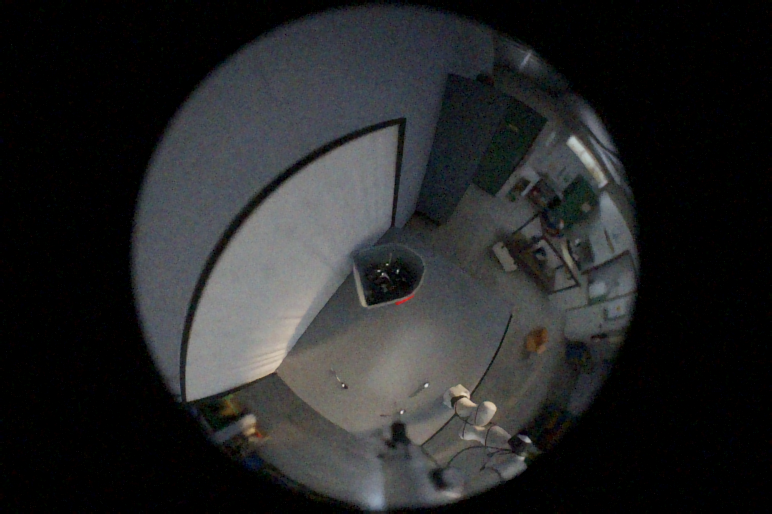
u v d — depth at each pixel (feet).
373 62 0.464
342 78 0.508
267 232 0.824
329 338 2.392
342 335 2.433
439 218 5.727
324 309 2.629
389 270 2.819
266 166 0.680
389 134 1.240
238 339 0.807
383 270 2.843
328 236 1.599
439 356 2.248
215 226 0.509
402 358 2.262
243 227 0.603
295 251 1.228
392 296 2.755
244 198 0.659
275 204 0.767
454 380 1.981
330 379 2.015
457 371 2.068
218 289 0.529
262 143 0.523
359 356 2.270
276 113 0.430
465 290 2.795
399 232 3.359
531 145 2.971
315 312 2.461
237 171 0.487
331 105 0.703
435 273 2.959
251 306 0.928
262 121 0.396
